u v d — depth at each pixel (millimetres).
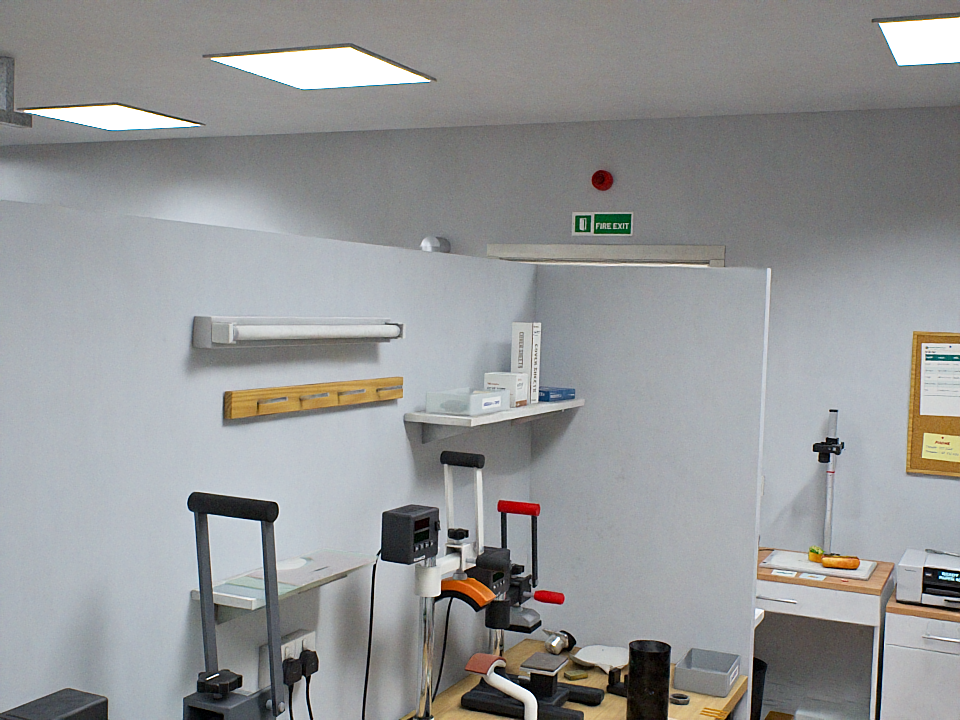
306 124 5700
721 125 5039
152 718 1947
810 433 4912
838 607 4350
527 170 5447
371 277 2528
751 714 4640
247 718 1745
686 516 3217
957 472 4651
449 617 2973
